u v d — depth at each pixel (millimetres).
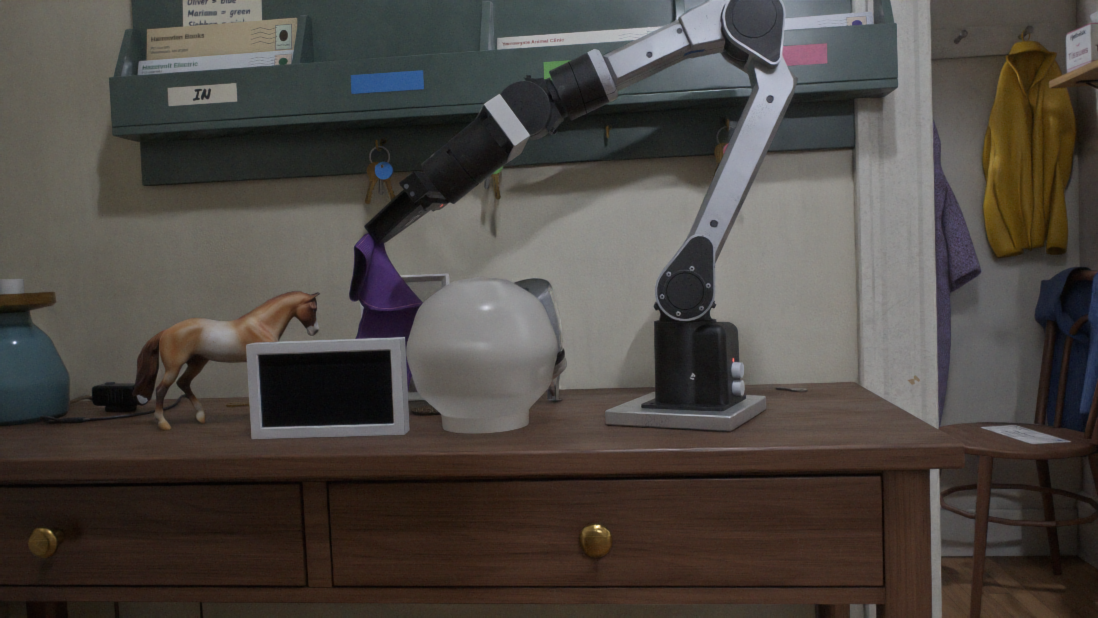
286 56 1220
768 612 1217
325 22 1231
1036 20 2650
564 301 1226
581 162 1213
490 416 896
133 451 875
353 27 1227
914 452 765
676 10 1142
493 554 834
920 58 1140
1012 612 2303
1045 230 2626
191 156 1263
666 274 891
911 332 1162
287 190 1262
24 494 885
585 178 1214
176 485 867
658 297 894
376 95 1161
